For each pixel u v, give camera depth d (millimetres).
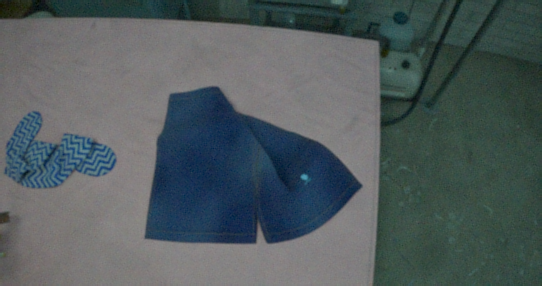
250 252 565
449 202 1408
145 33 771
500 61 1737
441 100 1625
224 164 620
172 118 670
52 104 695
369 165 627
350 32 1128
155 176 620
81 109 687
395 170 1475
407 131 1554
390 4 1611
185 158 618
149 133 660
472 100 1625
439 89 1469
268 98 689
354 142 647
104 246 568
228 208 592
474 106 1610
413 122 1574
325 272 550
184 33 766
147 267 554
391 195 1429
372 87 698
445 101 1622
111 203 601
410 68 1419
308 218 585
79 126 670
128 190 612
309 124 664
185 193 594
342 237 573
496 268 1277
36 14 1532
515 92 1649
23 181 612
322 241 571
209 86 684
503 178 1446
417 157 1499
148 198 606
